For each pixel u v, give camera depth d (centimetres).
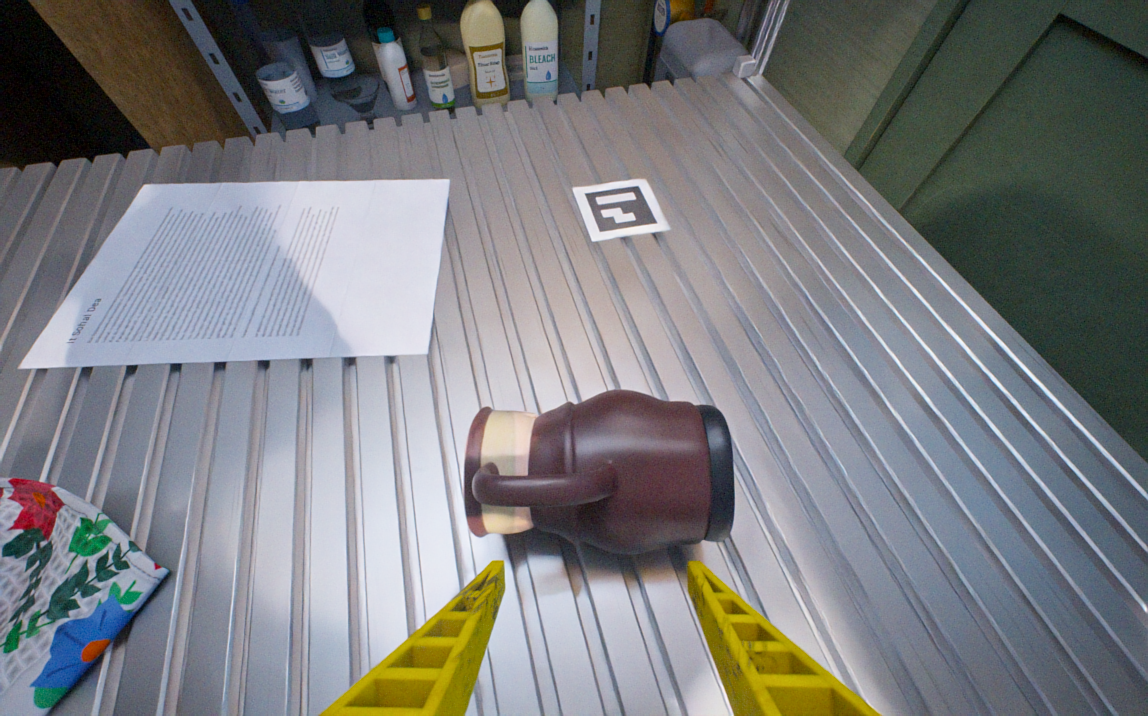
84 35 66.6
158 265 37.5
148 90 78.7
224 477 28.3
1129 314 50.3
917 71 64.5
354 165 45.1
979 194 62.1
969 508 28.2
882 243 40.7
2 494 26.9
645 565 26.0
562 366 34.5
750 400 32.6
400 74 111.1
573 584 26.5
